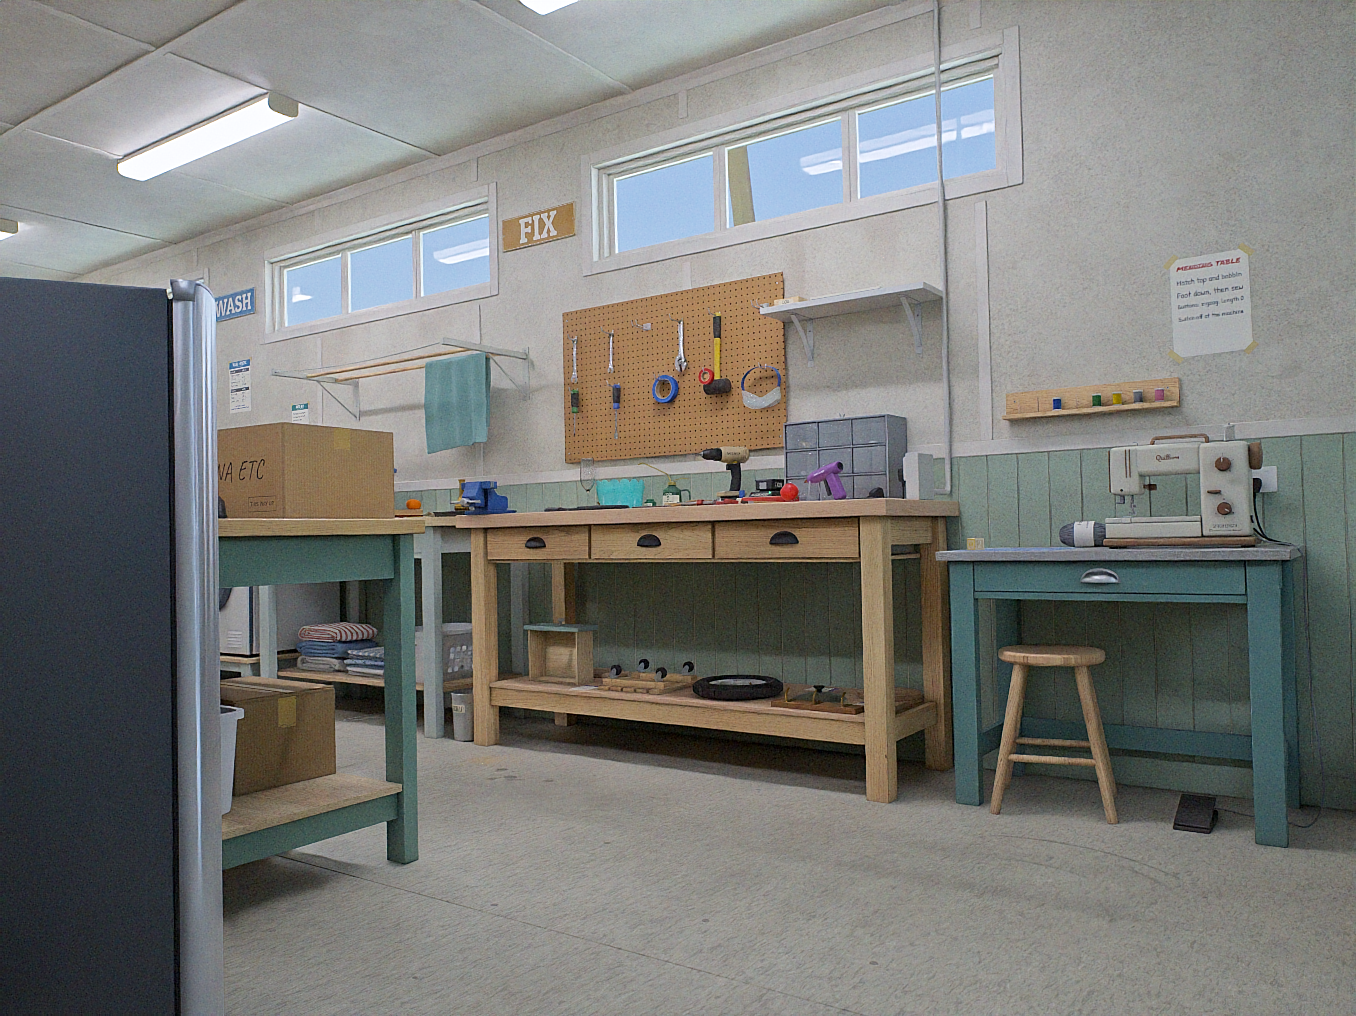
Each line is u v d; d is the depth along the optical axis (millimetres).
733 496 3854
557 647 4043
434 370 4783
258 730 2504
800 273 3841
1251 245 2990
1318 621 2886
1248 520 2714
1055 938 2003
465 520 3975
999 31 3410
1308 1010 1686
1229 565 2604
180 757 1399
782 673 3872
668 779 3374
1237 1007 1702
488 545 3981
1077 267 3269
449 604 4917
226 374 6020
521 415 4658
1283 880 2300
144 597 1387
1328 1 2884
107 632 1367
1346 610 2848
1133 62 3177
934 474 3533
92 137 4607
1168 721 3106
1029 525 3347
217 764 1532
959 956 1928
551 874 2447
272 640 4818
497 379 4747
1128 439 3173
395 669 2568
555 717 4388
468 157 4849
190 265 6249
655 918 2152
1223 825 2729
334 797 2427
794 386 3853
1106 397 3202
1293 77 2932
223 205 5569
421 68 4002
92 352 1369
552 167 4558
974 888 2291
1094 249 3240
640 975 1875
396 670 2566
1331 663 2868
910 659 3579
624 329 4290
